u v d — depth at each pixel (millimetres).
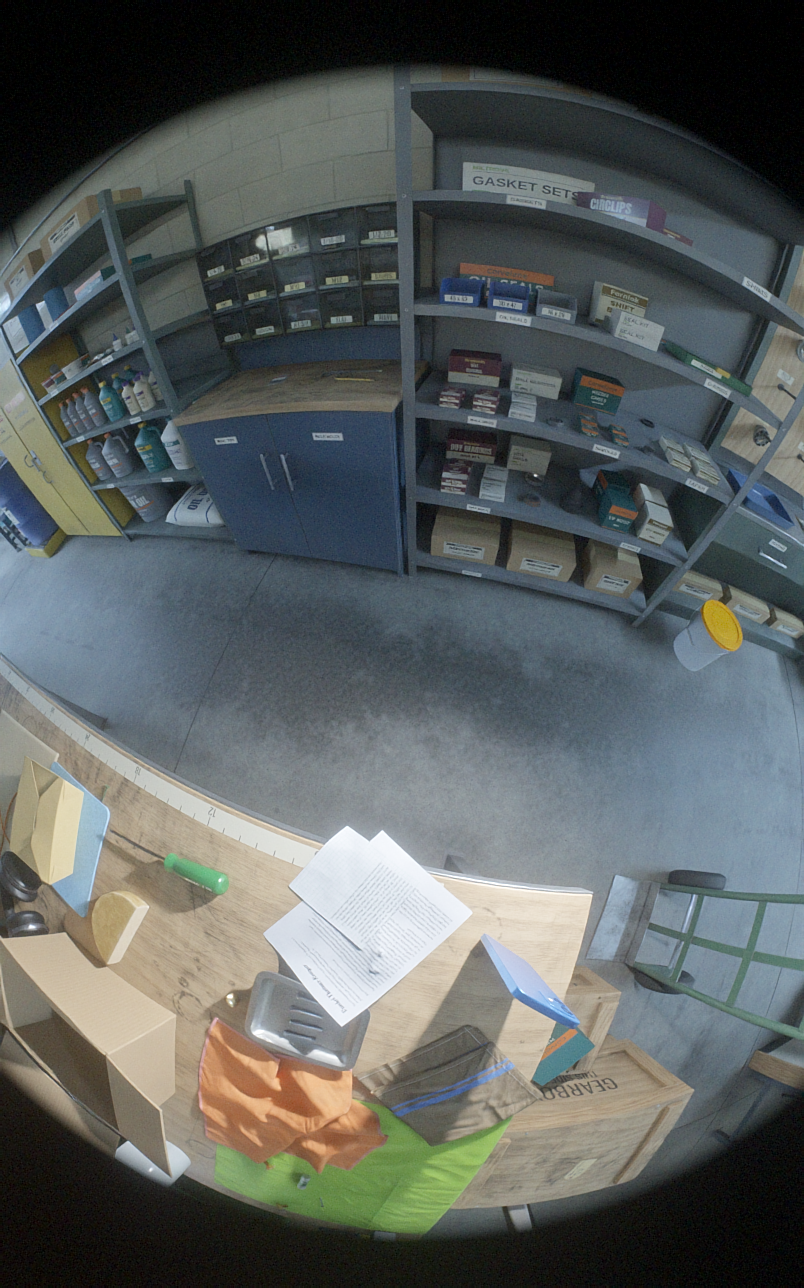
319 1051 220
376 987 268
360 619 1565
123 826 348
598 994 602
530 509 1197
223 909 313
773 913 775
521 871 1070
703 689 1372
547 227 455
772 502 907
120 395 985
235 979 267
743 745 1220
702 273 323
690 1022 603
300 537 1529
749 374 596
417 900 329
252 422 986
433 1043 234
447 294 588
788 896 380
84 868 304
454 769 1257
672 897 947
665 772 1204
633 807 1150
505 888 334
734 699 1337
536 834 1132
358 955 292
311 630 1542
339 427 975
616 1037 658
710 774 1176
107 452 1236
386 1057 224
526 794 1204
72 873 295
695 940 608
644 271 497
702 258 238
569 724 1326
